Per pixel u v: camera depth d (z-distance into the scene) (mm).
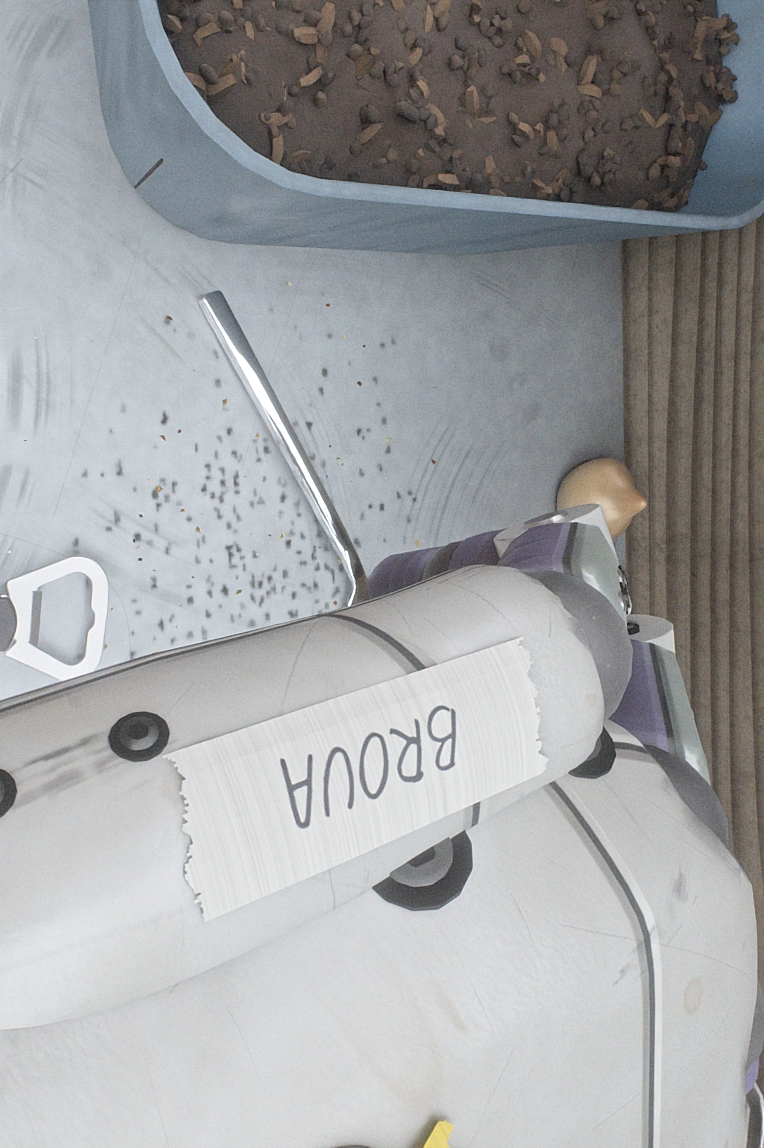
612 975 60
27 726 53
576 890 61
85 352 294
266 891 52
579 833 63
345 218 243
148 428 307
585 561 80
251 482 327
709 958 67
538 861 61
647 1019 63
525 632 64
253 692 56
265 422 322
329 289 336
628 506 377
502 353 379
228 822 51
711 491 380
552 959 58
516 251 378
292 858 52
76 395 294
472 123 253
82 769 50
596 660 69
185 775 51
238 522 326
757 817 378
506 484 387
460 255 364
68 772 50
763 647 366
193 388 313
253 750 53
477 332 372
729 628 380
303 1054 50
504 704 60
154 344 305
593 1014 59
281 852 52
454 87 249
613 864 63
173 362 309
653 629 116
